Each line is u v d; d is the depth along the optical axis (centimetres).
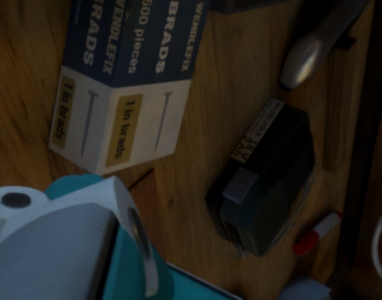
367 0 43.0
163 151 26.0
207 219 41.6
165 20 22.5
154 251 6.7
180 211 37.5
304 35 40.2
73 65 22.9
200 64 32.8
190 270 42.4
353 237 81.5
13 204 8.8
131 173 30.9
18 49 21.4
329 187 67.9
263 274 58.4
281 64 42.6
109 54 21.3
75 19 22.5
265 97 42.3
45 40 22.4
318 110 53.8
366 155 70.0
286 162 40.7
